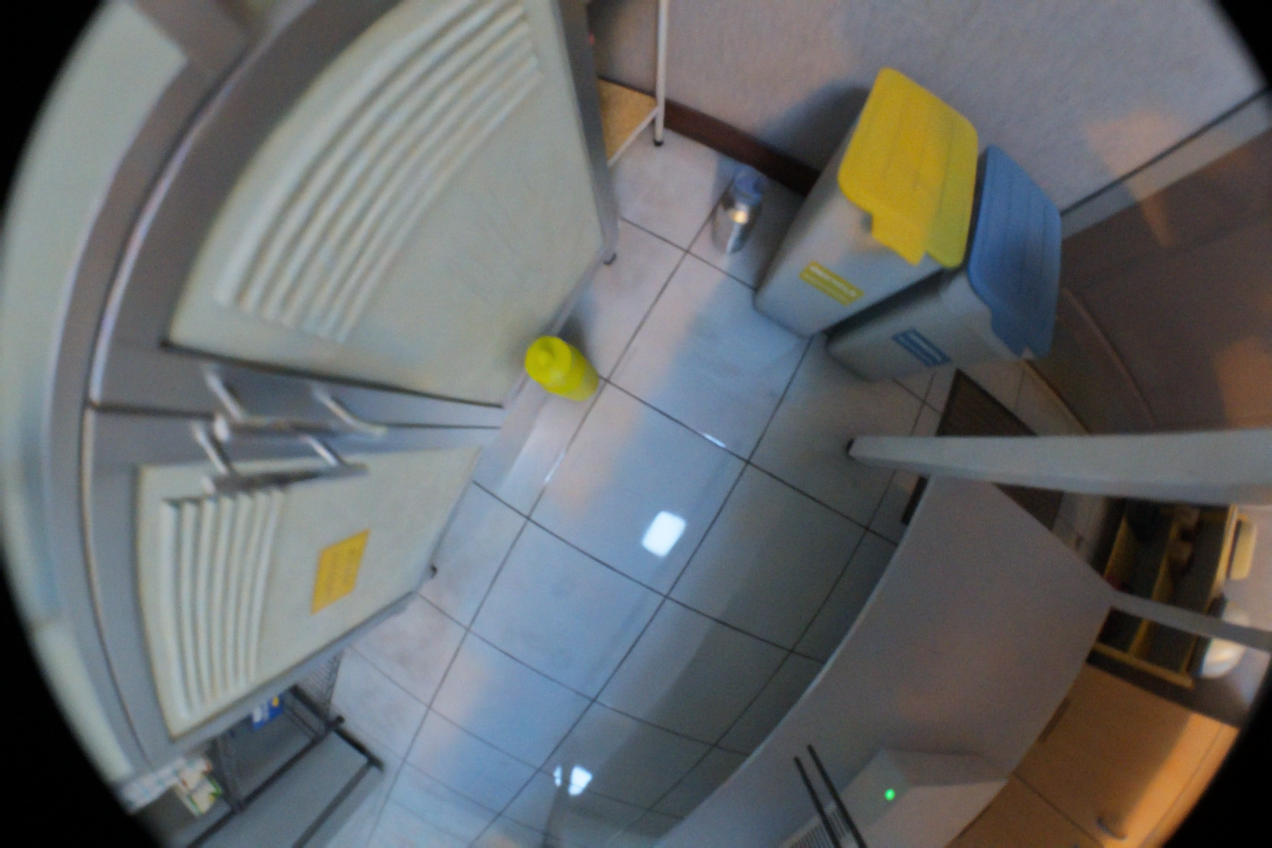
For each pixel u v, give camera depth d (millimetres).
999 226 307
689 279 713
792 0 346
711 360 698
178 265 72
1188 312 233
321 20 71
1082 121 220
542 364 444
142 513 73
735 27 437
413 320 274
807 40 402
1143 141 157
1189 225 158
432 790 559
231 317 116
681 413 686
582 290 603
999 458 313
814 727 409
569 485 668
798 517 672
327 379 207
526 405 680
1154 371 374
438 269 271
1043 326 297
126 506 60
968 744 398
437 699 604
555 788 584
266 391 152
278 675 209
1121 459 162
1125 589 533
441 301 297
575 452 674
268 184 104
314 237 145
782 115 575
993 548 443
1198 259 169
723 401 691
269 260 124
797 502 675
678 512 668
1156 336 328
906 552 441
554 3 179
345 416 212
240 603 157
